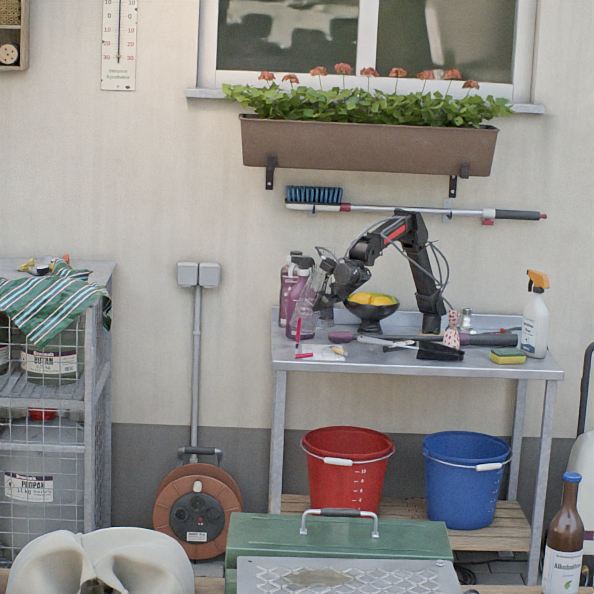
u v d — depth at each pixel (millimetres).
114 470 4628
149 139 4371
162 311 4504
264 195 4424
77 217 4424
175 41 4301
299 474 4649
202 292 4493
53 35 4285
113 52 4299
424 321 4359
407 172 4202
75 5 4265
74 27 4281
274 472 4126
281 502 4505
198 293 4470
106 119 4352
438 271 4497
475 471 4248
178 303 4499
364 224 4455
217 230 4446
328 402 4592
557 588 2478
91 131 4360
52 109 4340
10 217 4417
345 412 4602
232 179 4409
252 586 2131
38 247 4443
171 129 4366
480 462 4233
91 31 4286
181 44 4304
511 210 4399
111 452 4613
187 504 4425
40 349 4121
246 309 4510
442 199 4442
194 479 4416
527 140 4404
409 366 4040
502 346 4312
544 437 4124
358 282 3974
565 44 4335
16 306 3901
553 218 4466
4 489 4234
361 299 4331
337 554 2356
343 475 4254
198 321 4493
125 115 4351
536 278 4158
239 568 2196
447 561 2260
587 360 4406
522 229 4472
